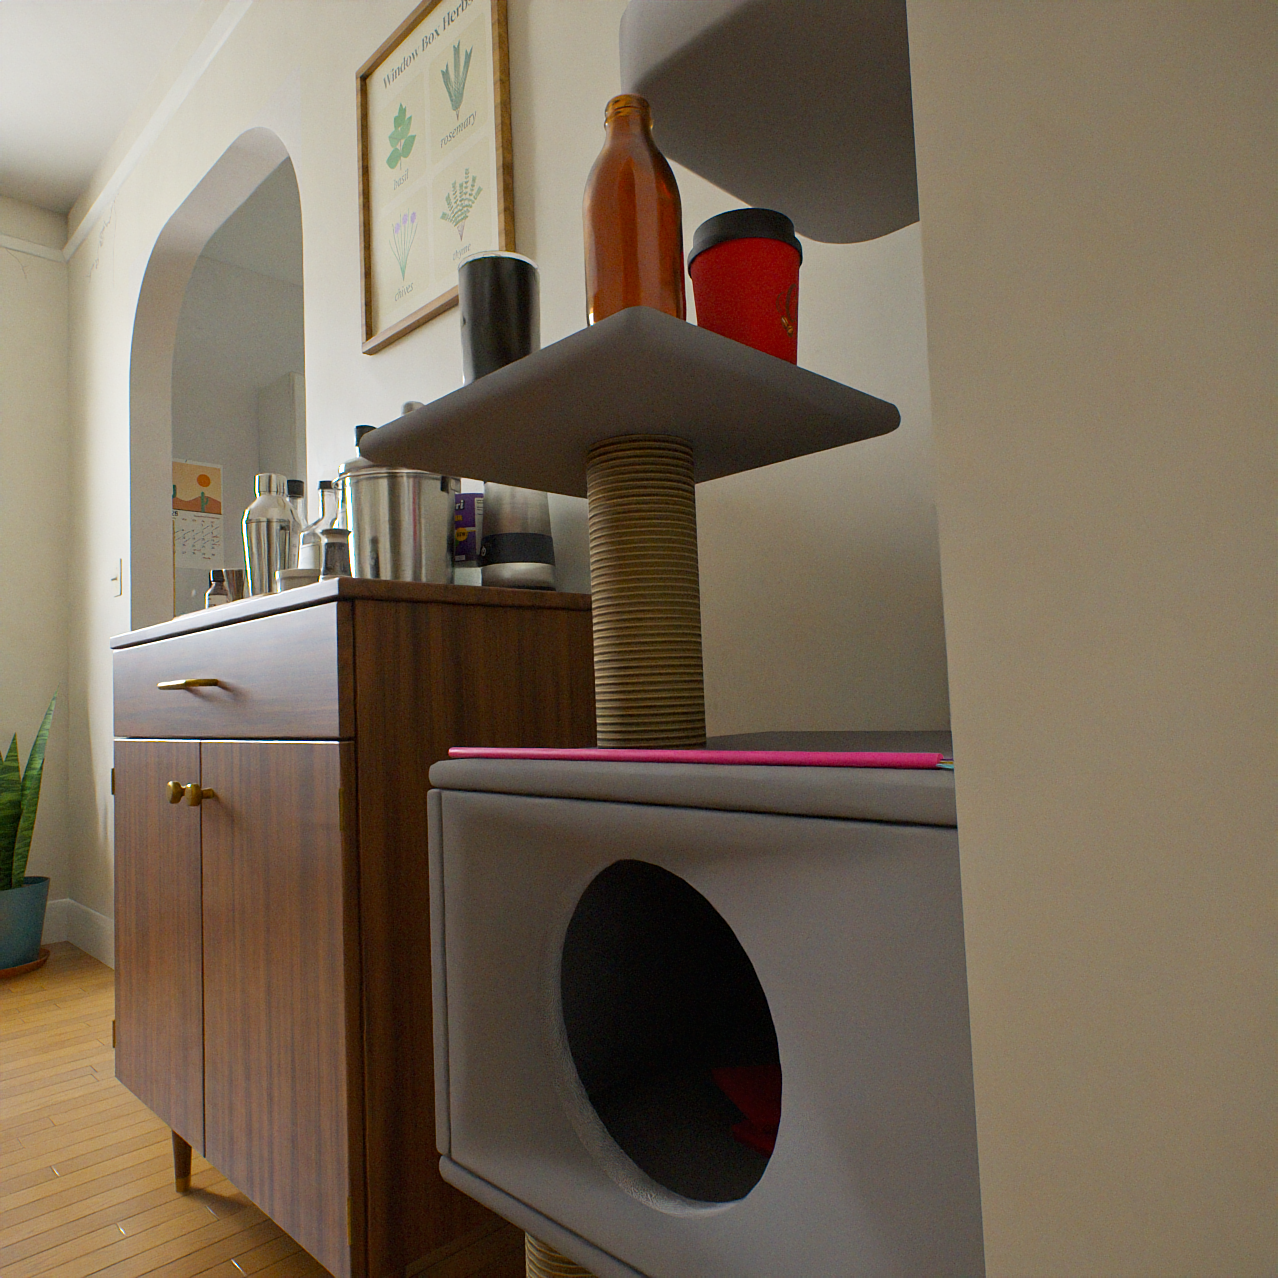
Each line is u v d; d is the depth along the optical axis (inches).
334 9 71.43
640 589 26.51
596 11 49.22
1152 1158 7.02
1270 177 6.57
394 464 29.06
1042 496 7.68
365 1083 36.26
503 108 54.14
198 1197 56.12
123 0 91.83
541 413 24.54
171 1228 52.84
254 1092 41.99
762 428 26.77
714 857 18.38
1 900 106.00
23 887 107.68
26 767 115.10
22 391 124.77
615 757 22.82
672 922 31.89
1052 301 7.65
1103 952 7.29
